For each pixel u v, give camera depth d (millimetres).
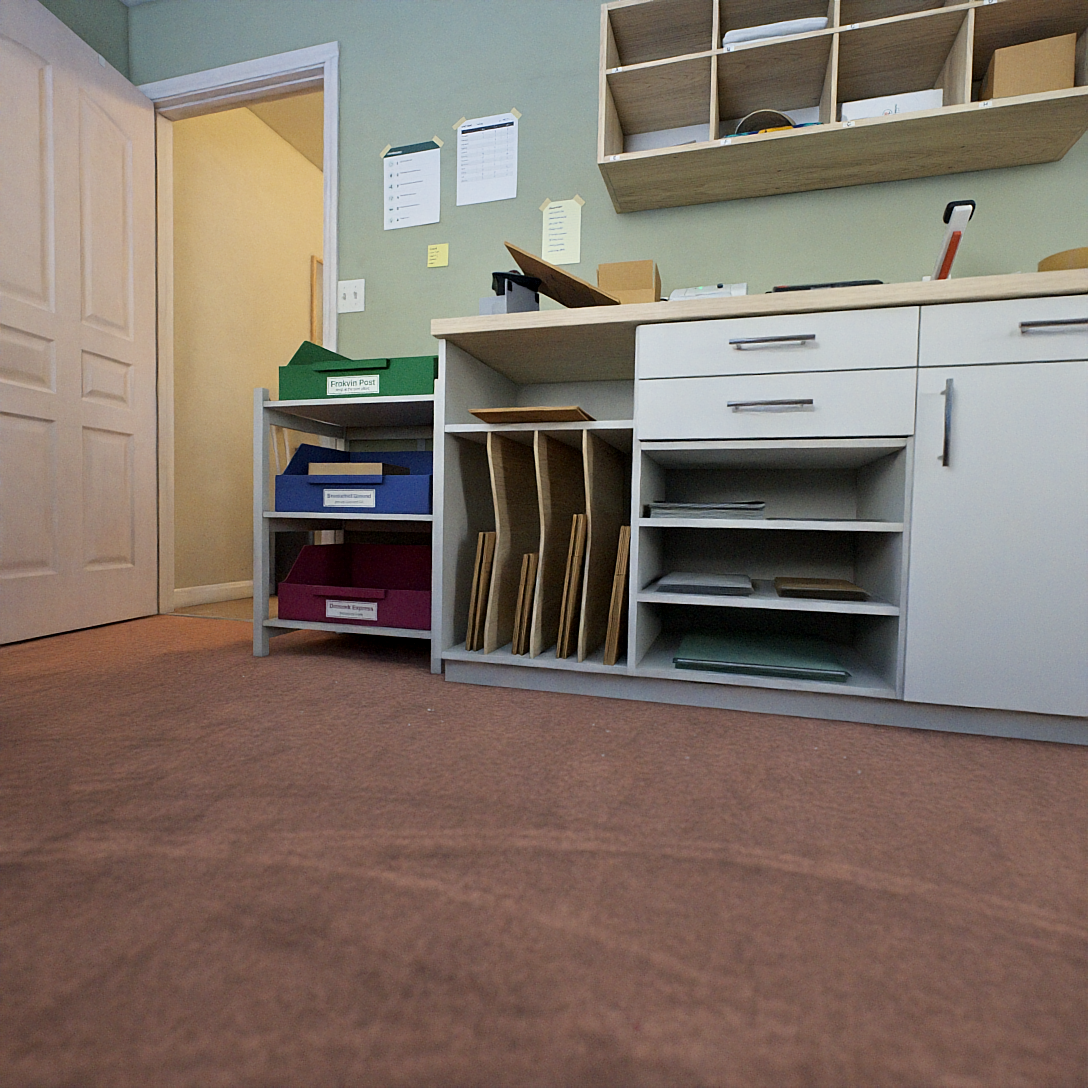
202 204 2959
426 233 2236
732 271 1949
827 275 1874
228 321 3130
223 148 3067
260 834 862
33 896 714
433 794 997
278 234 3447
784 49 1639
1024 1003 583
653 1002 575
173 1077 489
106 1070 494
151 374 2574
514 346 1660
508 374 1984
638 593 1488
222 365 3103
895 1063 515
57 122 2129
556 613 1771
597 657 1603
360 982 592
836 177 1803
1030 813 972
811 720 1412
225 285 3105
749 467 1884
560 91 2082
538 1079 494
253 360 3299
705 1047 527
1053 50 1519
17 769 1061
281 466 3527
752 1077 499
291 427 2034
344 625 1867
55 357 2144
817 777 1094
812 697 1431
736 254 1944
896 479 1392
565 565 1849
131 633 2261
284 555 3346
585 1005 570
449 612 1676
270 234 3389
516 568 1807
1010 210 1738
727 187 1868
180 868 776
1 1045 515
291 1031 535
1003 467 1251
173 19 2515
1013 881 784
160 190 2624
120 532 2440
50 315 2122
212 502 3070
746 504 1437
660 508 1512
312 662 1872
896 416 1302
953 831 910
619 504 1976
